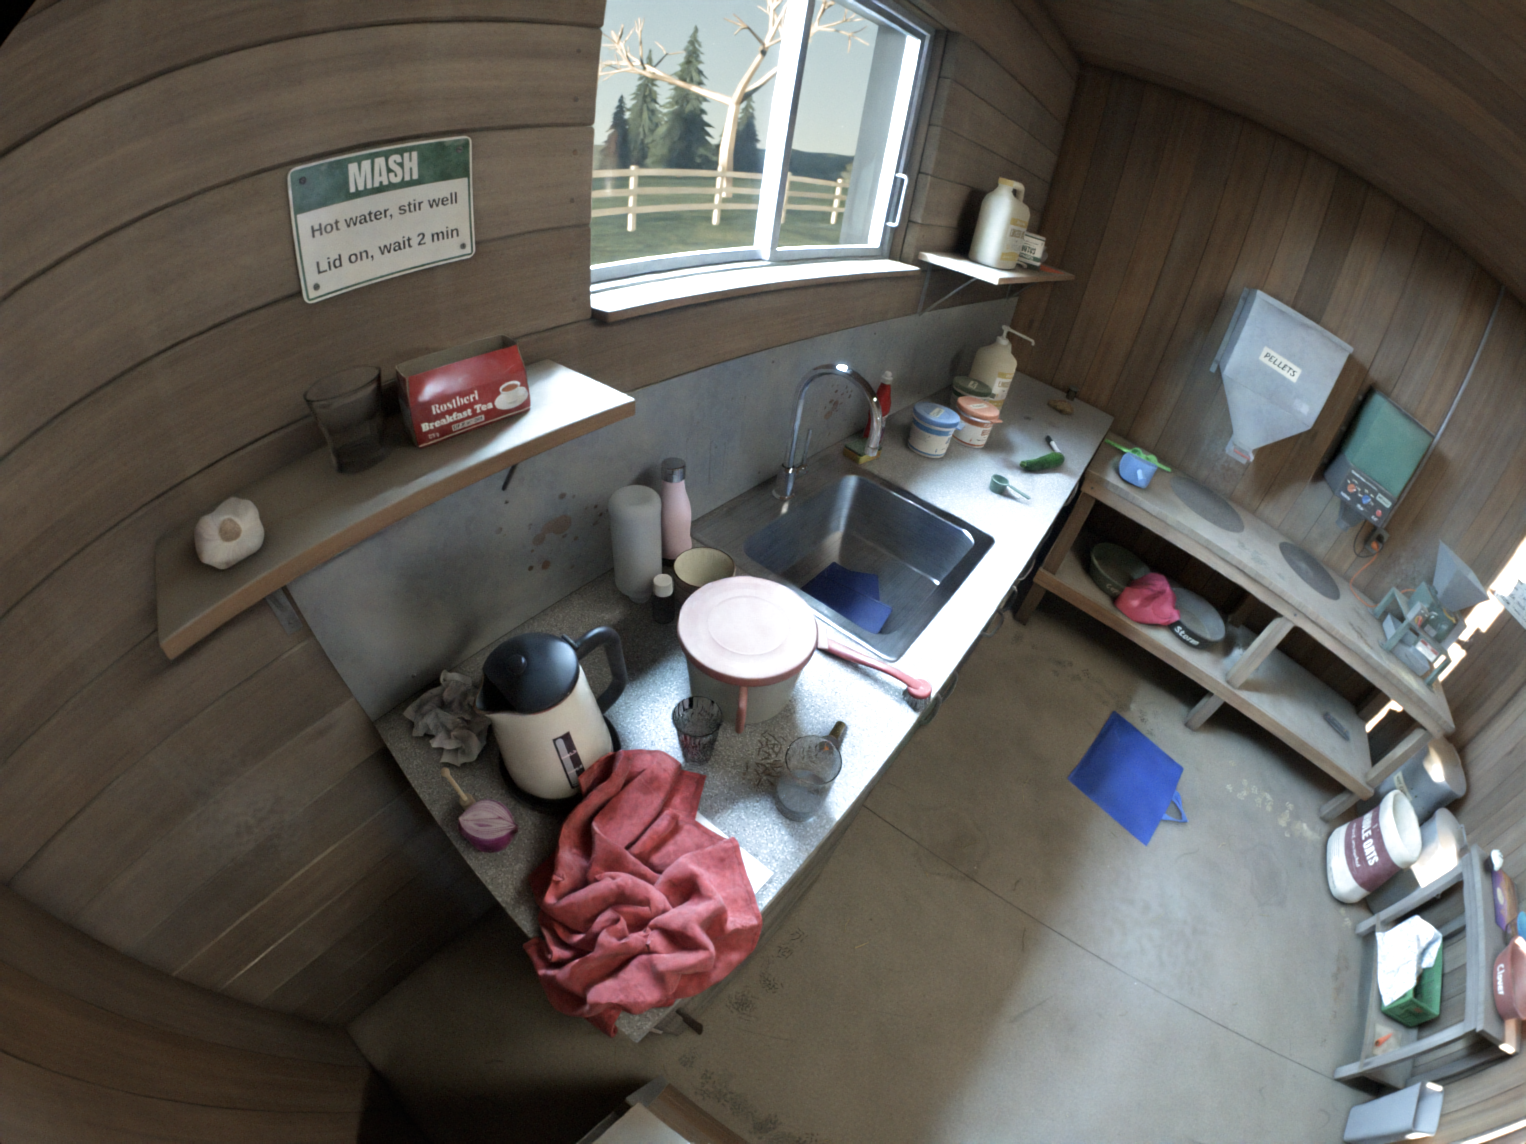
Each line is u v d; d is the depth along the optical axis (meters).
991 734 1.984
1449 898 1.048
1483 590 1.037
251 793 0.550
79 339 0.178
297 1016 0.735
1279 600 1.586
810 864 0.824
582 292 0.668
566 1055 1.039
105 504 0.268
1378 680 1.371
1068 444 1.840
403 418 0.498
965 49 0.905
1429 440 1.102
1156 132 1.402
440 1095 0.861
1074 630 2.476
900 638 1.015
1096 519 2.514
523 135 0.457
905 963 1.350
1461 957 0.778
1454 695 1.422
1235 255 1.492
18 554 0.177
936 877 1.557
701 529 1.167
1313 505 1.739
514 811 0.676
